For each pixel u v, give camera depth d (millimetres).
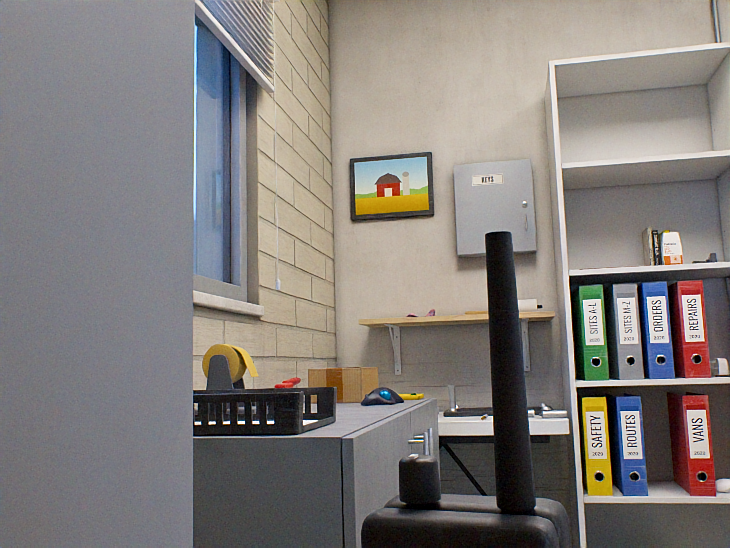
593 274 2405
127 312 401
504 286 212
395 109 2973
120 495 383
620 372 2359
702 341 2321
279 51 2364
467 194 2790
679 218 2673
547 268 2768
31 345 319
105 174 386
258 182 2091
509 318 211
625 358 2362
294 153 2473
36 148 330
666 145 2716
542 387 2717
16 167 315
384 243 2911
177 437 452
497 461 210
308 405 1342
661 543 2548
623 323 2377
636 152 2735
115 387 385
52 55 345
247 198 2085
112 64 399
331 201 2953
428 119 2939
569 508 2643
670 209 2684
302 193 2533
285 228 2315
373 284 2899
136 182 419
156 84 450
